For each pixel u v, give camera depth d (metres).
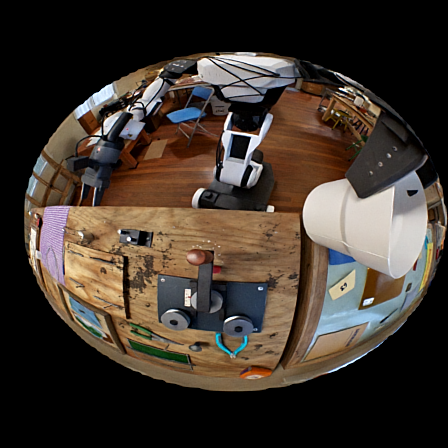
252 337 0.271
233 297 0.299
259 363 0.230
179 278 0.311
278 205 1.326
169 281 0.308
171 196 1.353
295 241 0.351
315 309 0.310
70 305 0.244
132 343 0.234
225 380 0.171
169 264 0.332
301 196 1.357
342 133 1.781
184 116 1.206
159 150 1.556
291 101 2.135
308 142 1.620
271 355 0.244
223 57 0.110
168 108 1.999
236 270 0.330
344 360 0.144
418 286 0.265
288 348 0.302
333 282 0.340
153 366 0.186
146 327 0.270
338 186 0.104
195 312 0.275
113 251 0.337
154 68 0.979
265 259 0.338
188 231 0.358
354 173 0.064
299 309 0.357
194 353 0.246
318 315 0.302
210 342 0.264
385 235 0.051
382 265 0.056
